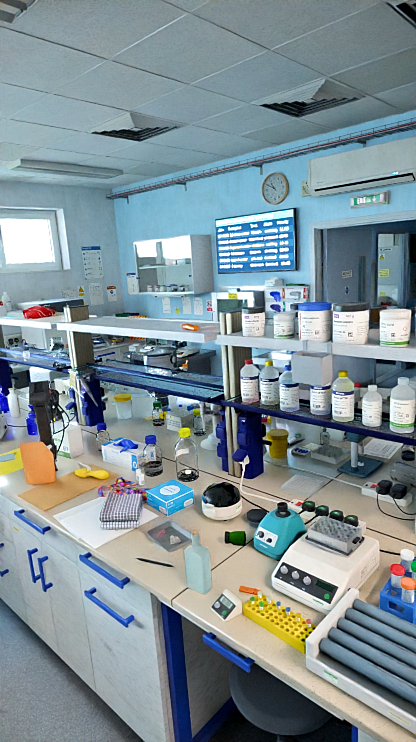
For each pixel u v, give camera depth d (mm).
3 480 2232
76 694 2108
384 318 1437
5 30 2090
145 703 1691
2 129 3509
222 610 1282
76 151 4301
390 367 7598
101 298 6519
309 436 2520
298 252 4700
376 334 1684
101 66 2530
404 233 6937
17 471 2324
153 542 1650
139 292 5996
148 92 2962
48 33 2150
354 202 4139
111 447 2320
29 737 1926
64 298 6111
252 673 1502
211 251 5465
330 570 1308
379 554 1501
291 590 1311
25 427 2985
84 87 2811
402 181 3752
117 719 1978
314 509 1724
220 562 1517
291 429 2639
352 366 5362
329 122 3914
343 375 1598
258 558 1522
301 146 4442
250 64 2641
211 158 4971
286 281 4866
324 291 4744
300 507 1756
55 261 6152
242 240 5056
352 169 3943
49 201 5820
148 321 2553
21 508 2111
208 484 2053
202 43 2350
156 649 1560
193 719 1745
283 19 2166
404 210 3936
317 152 4347
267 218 4785
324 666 1050
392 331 1423
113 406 3311
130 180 5914
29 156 4370
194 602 1344
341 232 4826
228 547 1592
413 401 1461
